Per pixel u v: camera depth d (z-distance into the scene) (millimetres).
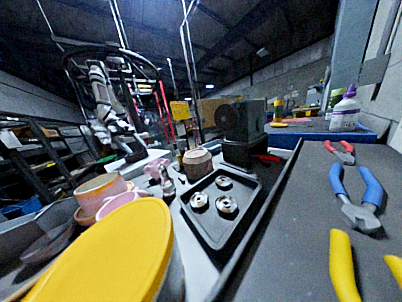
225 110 307
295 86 4499
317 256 92
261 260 98
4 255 180
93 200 246
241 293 81
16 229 186
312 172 206
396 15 315
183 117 2266
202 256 151
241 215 178
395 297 65
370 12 511
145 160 610
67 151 3179
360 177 168
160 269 74
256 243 113
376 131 342
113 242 96
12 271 169
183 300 113
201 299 112
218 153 584
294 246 103
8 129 1693
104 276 72
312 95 3074
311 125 517
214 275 129
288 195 166
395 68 300
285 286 80
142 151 664
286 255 98
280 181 183
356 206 118
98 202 252
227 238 147
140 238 96
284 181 198
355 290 67
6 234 179
